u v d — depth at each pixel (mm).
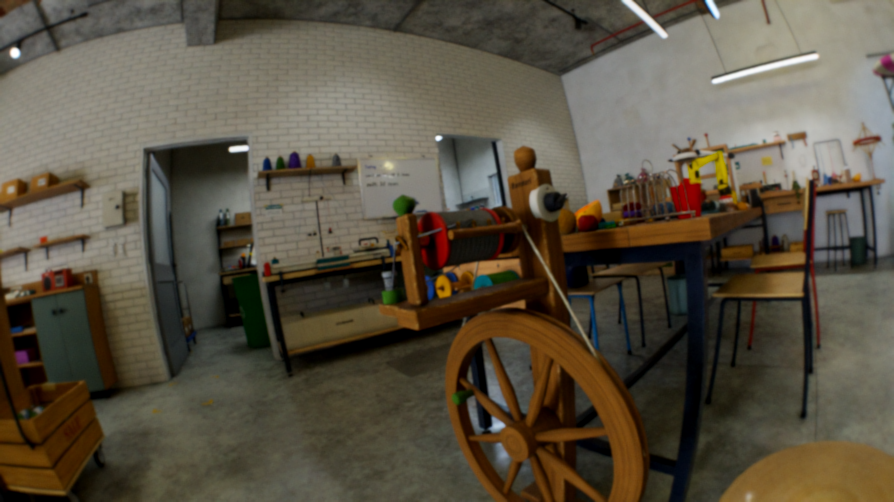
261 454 1147
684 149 3632
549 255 543
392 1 2891
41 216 1361
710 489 592
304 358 2679
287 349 2288
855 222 1824
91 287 1620
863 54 1102
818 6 1393
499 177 4367
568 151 5059
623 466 362
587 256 778
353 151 3167
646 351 1722
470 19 3424
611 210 4530
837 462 143
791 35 1944
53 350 1224
